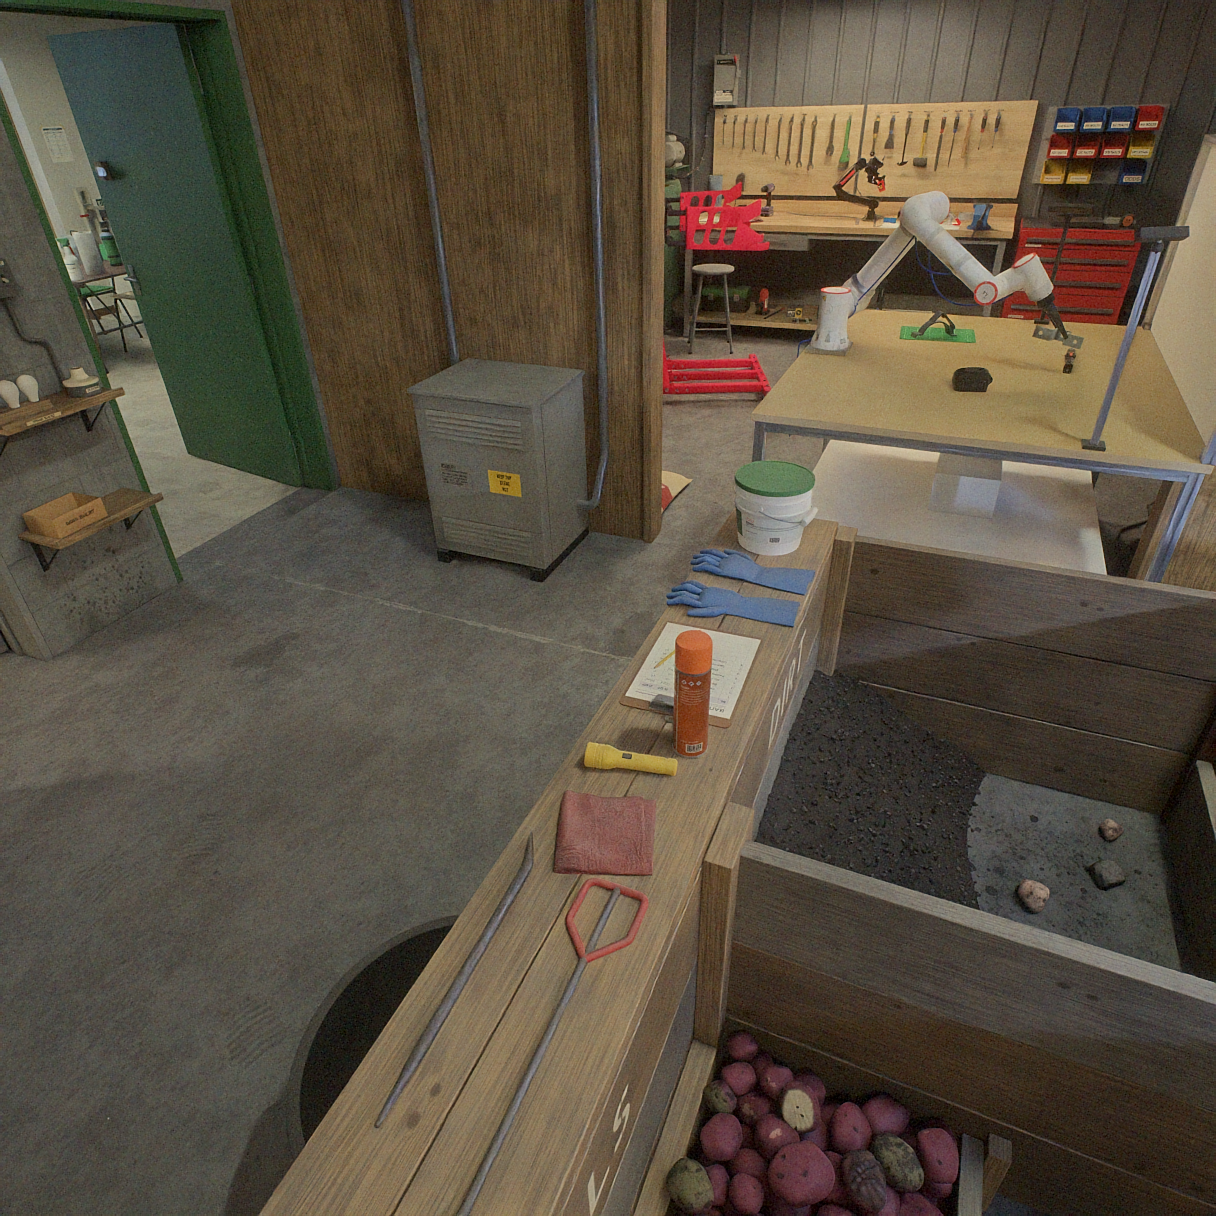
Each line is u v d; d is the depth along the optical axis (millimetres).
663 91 2861
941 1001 1312
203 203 3682
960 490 3357
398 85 3136
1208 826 1982
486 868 2195
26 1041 1825
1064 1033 1237
